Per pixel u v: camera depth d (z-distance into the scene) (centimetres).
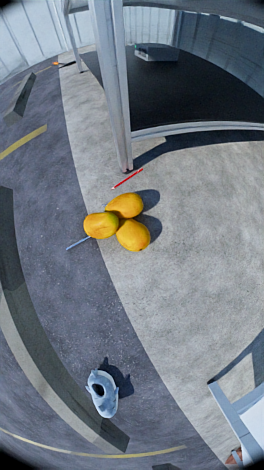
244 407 15.9
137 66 49.4
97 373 37.8
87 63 55.1
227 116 38.0
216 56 58.6
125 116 29.6
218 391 29.4
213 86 44.7
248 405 15.8
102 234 44.4
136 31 92.9
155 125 35.7
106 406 27.5
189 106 38.3
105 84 19.9
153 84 42.4
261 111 42.1
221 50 49.3
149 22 63.1
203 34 44.7
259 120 39.4
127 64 50.8
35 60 149.5
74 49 59.4
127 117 30.1
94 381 33.8
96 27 6.9
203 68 52.9
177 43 73.2
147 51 45.5
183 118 36.3
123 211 44.1
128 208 43.6
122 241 45.3
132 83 42.6
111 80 18.5
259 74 42.8
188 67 51.4
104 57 13.1
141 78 44.2
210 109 38.5
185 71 48.7
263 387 19.4
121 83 19.9
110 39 10.0
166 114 36.7
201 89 42.7
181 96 40.0
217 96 41.8
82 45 166.6
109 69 15.9
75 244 50.8
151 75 45.3
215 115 37.6
